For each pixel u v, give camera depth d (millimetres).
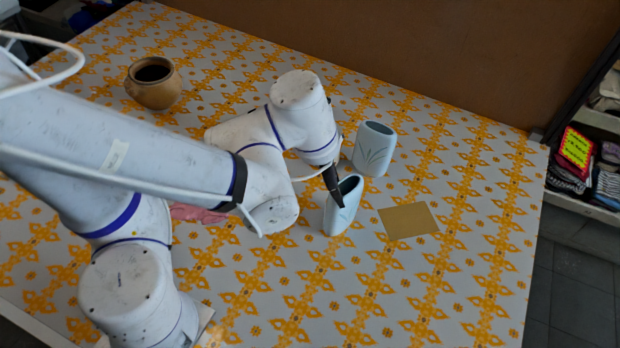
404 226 1198
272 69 1627
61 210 723
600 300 1948
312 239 1153
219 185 601
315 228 1177
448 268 1124
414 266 1121
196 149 582
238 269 1081
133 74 1344
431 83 1534
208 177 587
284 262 1103
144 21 1781
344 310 1031
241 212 656
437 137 1446
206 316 990
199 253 1103
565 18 1179
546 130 1440
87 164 484
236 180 618
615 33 1141
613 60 1163
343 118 1475
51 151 455
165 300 775
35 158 417
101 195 738
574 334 1835
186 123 1407
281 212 675
